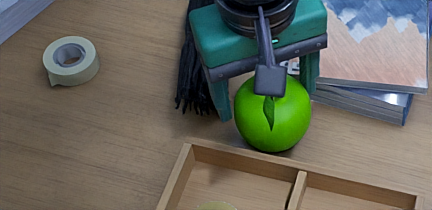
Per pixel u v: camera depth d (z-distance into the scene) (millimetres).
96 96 716
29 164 666
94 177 663
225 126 706
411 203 645
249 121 632
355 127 716
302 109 642
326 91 710
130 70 738
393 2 755
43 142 681
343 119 721
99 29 767
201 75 679
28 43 750
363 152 700
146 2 795
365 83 694
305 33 571
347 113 726
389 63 706
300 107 640
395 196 641
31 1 757
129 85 727
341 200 658
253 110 631
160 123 703
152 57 750
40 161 669
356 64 702
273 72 496
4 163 665
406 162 697
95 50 728
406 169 692
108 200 650
